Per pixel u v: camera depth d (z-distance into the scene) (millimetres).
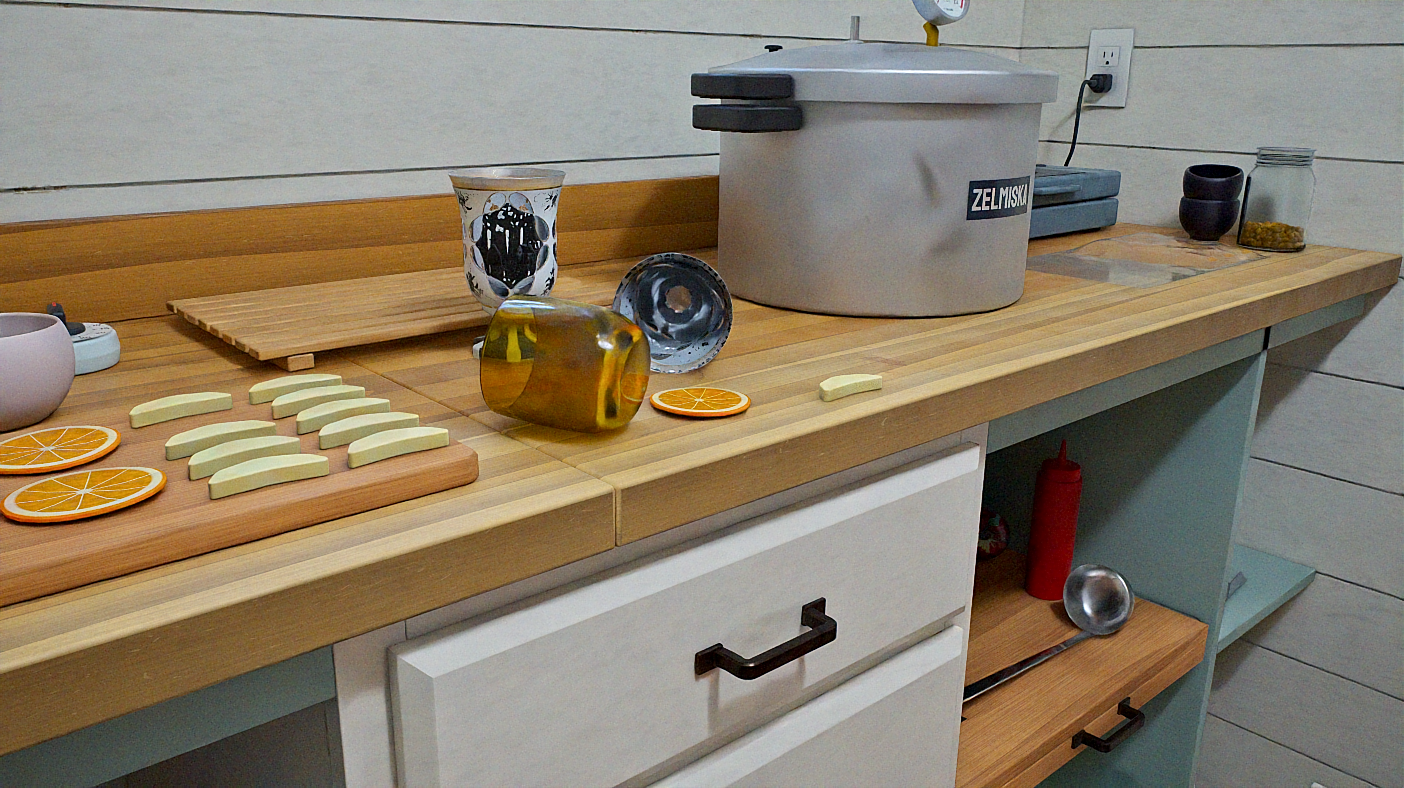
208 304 910
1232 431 1262
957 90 912
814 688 768
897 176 940
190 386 745
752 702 713
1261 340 1214
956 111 931
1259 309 1113
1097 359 904
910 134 930
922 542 807
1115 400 1008
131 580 463
